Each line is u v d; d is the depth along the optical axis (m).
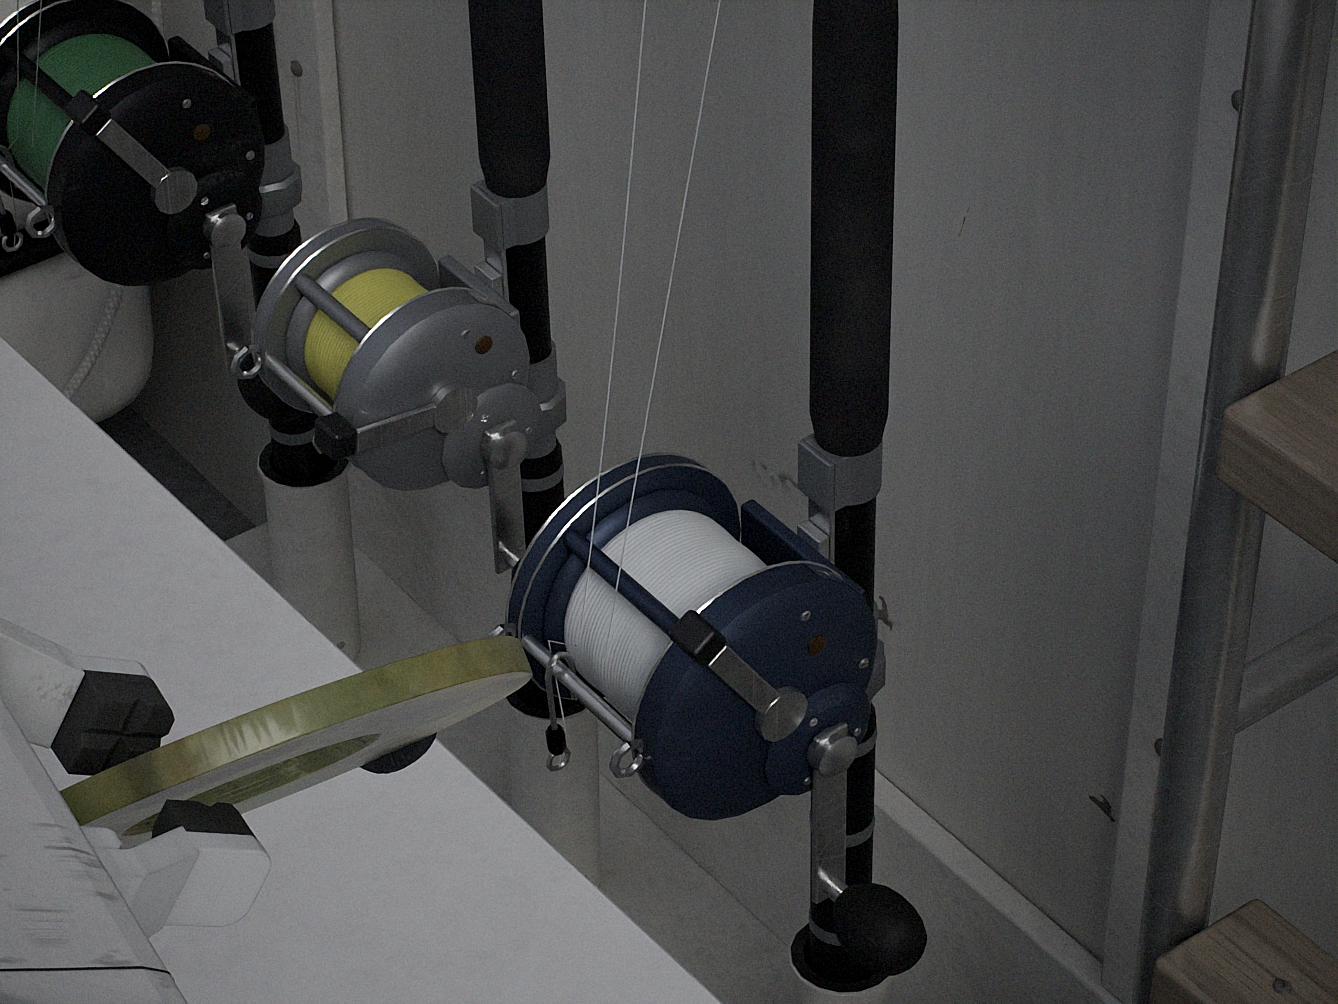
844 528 1.537
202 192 1.806
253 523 2.407
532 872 1.081
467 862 1.085
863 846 1.671
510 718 1.901
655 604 1.461
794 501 1.784
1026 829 1.724
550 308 1.920
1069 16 1.441
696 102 1.709
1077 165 1.476
